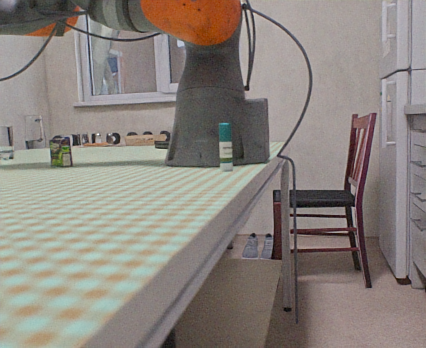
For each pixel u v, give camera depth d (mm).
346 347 1589
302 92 2724
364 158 2002
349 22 2613
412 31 1982
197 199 550
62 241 374
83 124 3085
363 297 2020
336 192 2308
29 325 216
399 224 2097
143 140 2596
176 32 951
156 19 947
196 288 416
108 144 2558
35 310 234
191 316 1395
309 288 2152
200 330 1299
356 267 2373
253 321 1342
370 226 2732
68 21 1106
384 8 2026
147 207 511
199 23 904
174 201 543
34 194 650
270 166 1017
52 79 3096
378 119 2644
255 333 1266
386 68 2292
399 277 2128
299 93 2729
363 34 2604
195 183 696
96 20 1051
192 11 893
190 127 962
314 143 2746
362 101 2652
